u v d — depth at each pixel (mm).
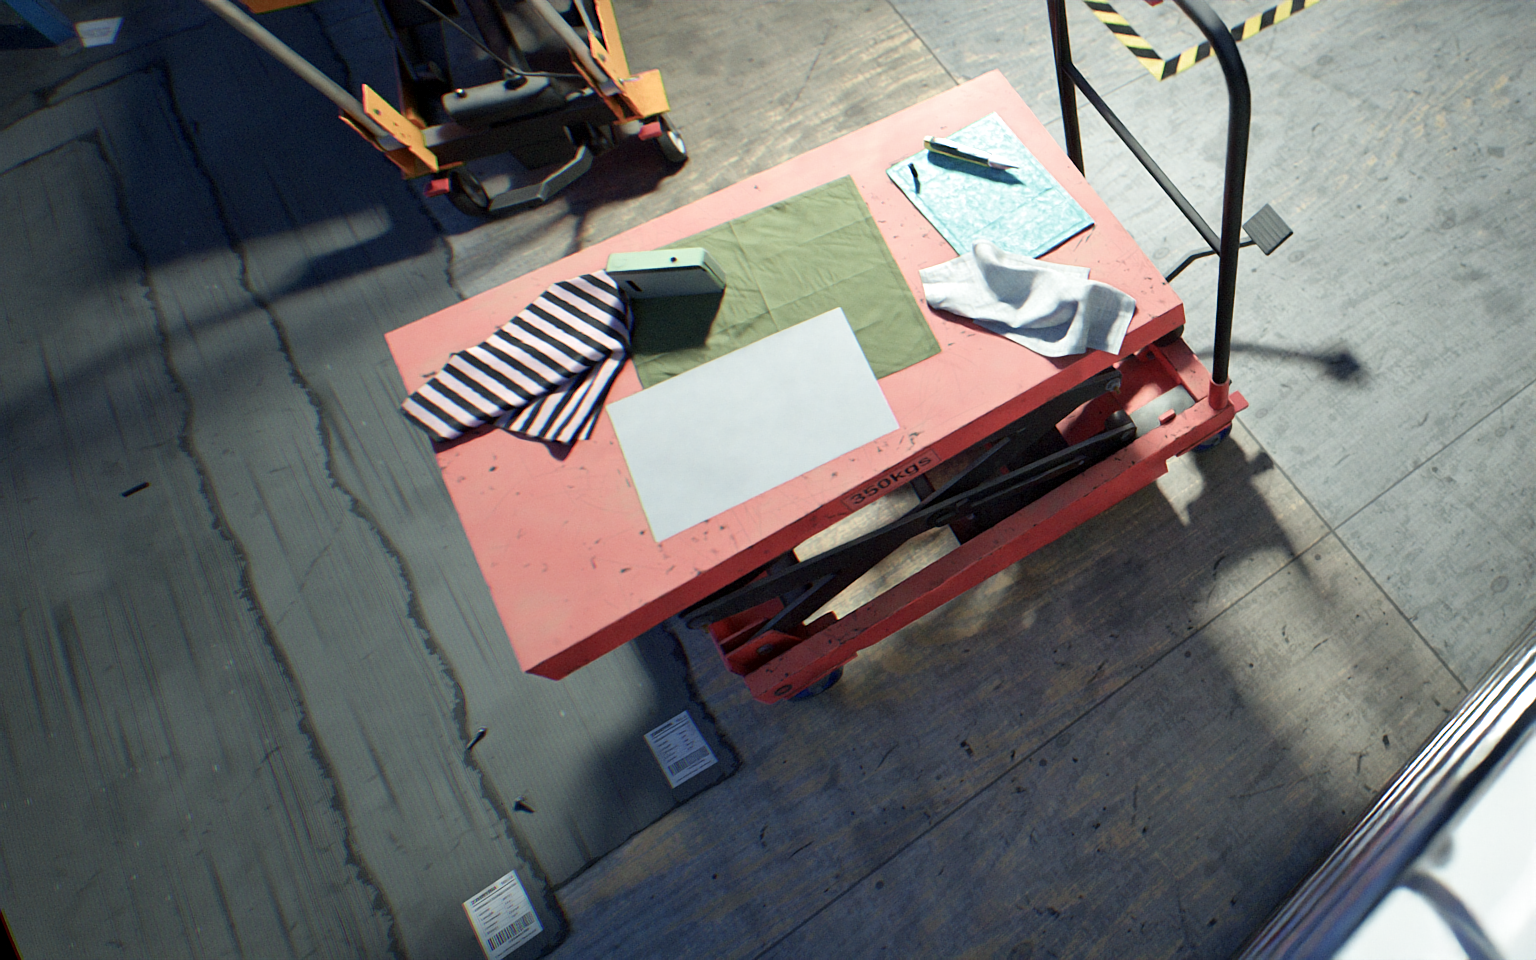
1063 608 1756
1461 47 2474
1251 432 1942
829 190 1377
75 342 1849
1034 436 1533
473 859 1511
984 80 1491
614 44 2044
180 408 1805
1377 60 2433
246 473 1761
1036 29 2403
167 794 1522
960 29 2386
